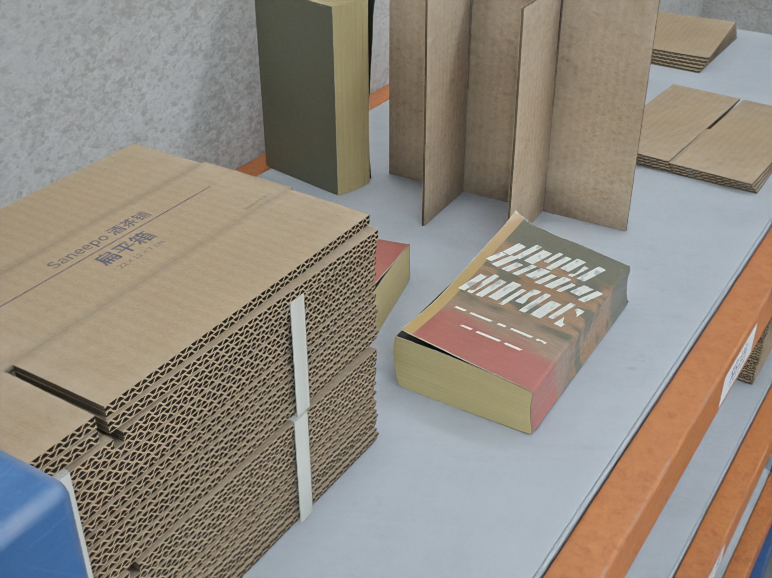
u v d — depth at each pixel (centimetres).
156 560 50.4
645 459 67.4
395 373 75.4
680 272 87.8
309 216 58.8
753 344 85.4
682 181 103.2
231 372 51.4
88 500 44.7
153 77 92.5
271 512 59.2
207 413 50.7
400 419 70.8
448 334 71.5
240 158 107.0
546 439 69.0
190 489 51.5
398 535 61.4
